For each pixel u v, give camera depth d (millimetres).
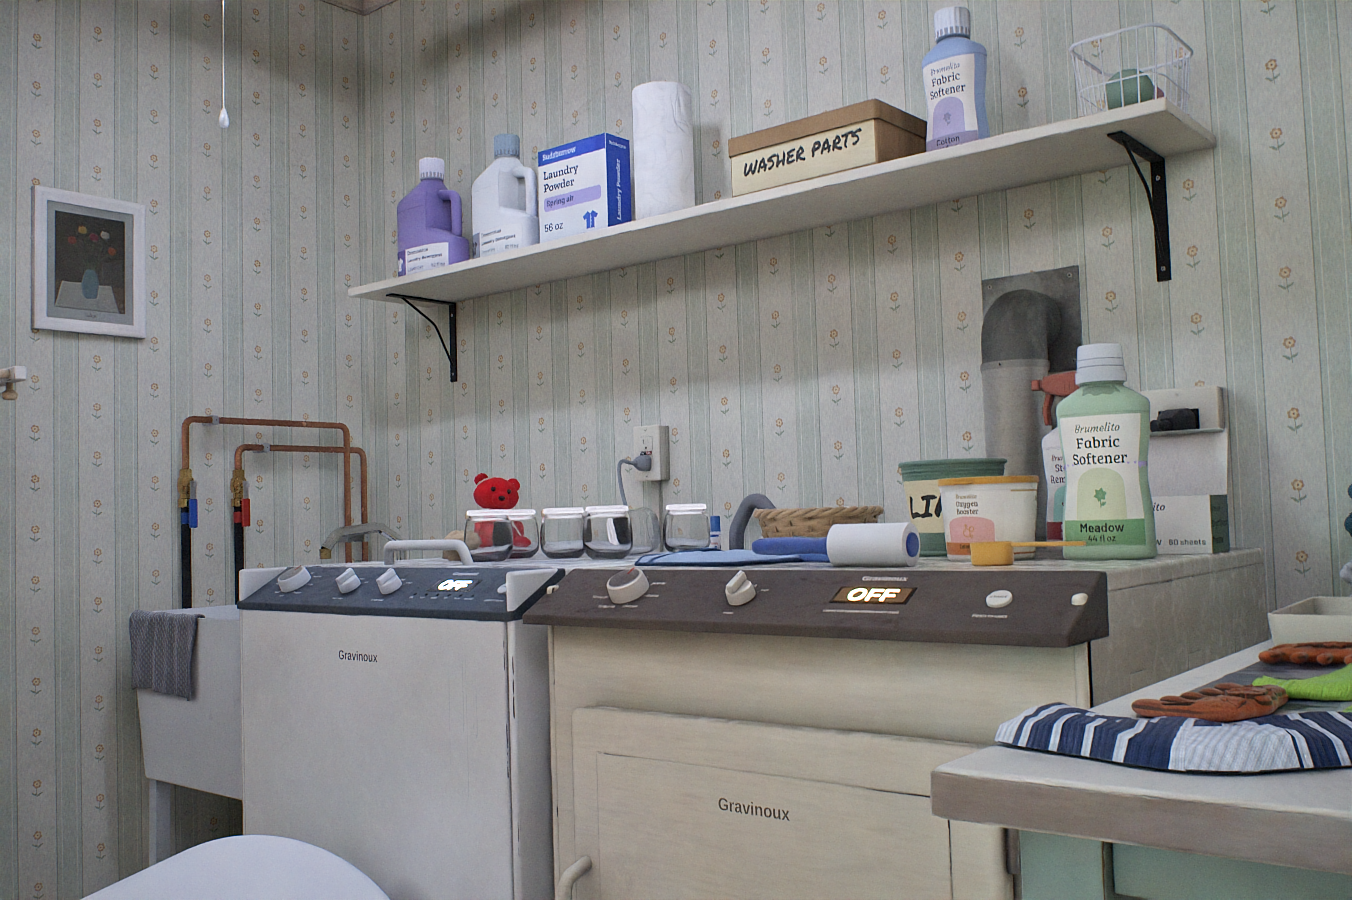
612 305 2632
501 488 2284
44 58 2569
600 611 1532
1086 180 1975
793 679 1386
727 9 2451
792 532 1858
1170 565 1380
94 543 2595
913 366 2167
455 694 1716
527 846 1646
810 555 1666
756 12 2405
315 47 3101
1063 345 1989
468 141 2944
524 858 1641
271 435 2942
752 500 2298
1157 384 1896
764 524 1906
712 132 2468
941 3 2148
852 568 1441
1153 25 1706
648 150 2334
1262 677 938
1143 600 1304
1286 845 575
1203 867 643
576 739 1537
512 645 1650
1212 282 1846
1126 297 1929
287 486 2968
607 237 2324
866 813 1267
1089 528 1457
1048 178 1995
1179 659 1386
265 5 2994
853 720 1335
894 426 2189
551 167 2534
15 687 2453
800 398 2318
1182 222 1877
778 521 1868
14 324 2493
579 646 1600
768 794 1346
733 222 2235
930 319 2148
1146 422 1450
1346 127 1732
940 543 1722
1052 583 1226
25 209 2523
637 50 2603
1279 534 1778
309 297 3047
